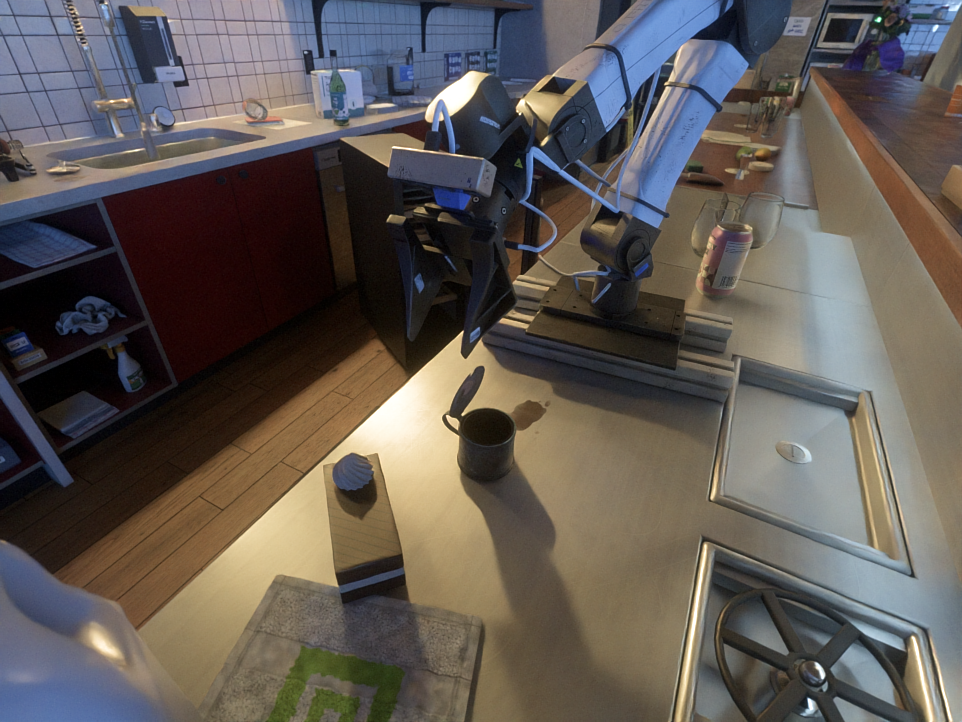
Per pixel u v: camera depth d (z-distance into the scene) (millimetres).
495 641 370
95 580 1324
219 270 1879
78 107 1848
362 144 1954
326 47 2778
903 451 553
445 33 3714
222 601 388
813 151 2237
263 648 357
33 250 1473
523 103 494
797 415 637
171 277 1718
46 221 1661
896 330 718
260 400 1961
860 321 802
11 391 1372
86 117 1879
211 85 2266
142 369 1908
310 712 325
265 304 2128
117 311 1667
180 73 2026
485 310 461
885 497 497
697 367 608
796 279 931
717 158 2248
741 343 734
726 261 808
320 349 2273
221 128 2131
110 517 1489
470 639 367
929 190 789
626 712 334
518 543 440
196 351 1893
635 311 689
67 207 1388
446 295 2055
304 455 1723
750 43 507
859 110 1606
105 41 1863
